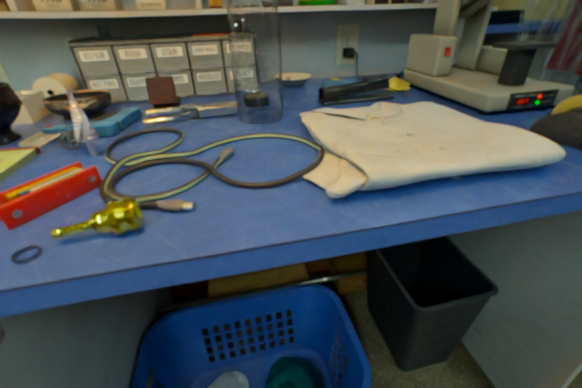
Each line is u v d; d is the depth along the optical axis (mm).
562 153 371
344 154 384
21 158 446
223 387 894
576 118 438
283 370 934
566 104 456
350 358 832
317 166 402
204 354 984
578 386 960
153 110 619
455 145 402
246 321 1183
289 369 934
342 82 821
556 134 462
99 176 381
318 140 485
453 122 498
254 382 981
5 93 499
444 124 499
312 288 983
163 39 718
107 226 284
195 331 941
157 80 627
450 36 718
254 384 976
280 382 898
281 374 918
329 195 326
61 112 606
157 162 432
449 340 930
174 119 583
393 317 954
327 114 574
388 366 1020
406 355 933
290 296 981
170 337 904
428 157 365
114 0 669
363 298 1267
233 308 944
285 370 931
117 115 578
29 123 624
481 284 871
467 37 773
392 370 1009
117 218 282
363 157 361
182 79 753
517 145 376
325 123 496
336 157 408
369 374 742
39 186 333
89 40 754
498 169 366
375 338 1110
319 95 699
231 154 449
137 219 289
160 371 848
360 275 1252
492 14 2394
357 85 685
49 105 599
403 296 844
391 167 333
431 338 891
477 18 735
